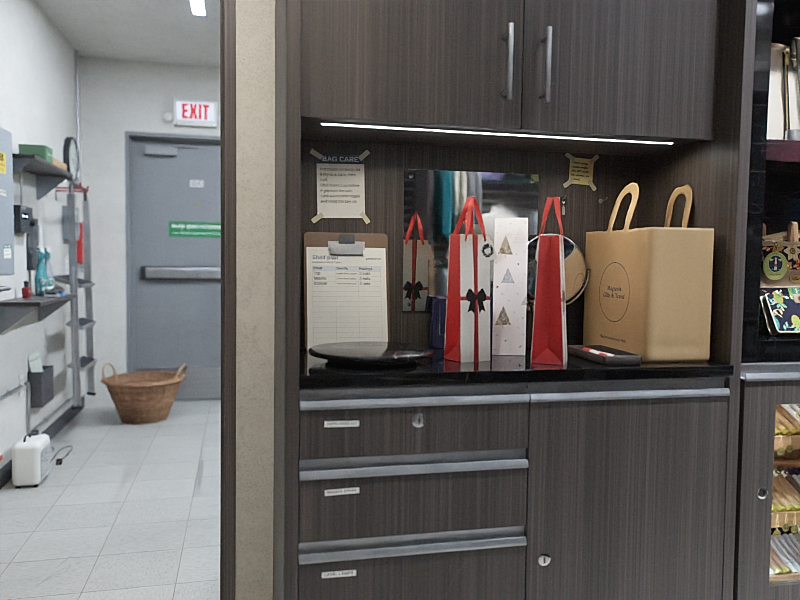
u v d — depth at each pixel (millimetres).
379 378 1504
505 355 1815
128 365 5373
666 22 1718
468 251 1678
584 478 1642
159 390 4758
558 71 1662
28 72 3917
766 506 1761
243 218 1869
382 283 1918
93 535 2898
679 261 1720
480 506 1587
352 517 1520
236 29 1838
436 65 1594
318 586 1512
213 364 5623
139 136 5335
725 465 1727
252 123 1861
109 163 5265
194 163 5503
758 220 1727
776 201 2216
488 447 1583
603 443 1648
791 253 1920
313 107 1536
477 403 1566
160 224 5472
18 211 3613
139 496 3369
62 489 3460
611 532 1666
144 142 5412
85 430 4622
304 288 1868
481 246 1695
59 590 2424
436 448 1555
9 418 3590
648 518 1687
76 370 4241
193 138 5387
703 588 1733
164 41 4780
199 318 5578
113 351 5346
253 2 1844
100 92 5224
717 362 1745
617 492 1664
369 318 1897
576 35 1667
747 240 1723
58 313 4552
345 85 1549
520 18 1633
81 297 5215
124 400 4726
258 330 1895
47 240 4291
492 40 1620
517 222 1830
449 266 1716
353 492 1517
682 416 1692
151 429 4667
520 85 1642
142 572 2565
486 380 1560
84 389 5315
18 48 3743
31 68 3974
